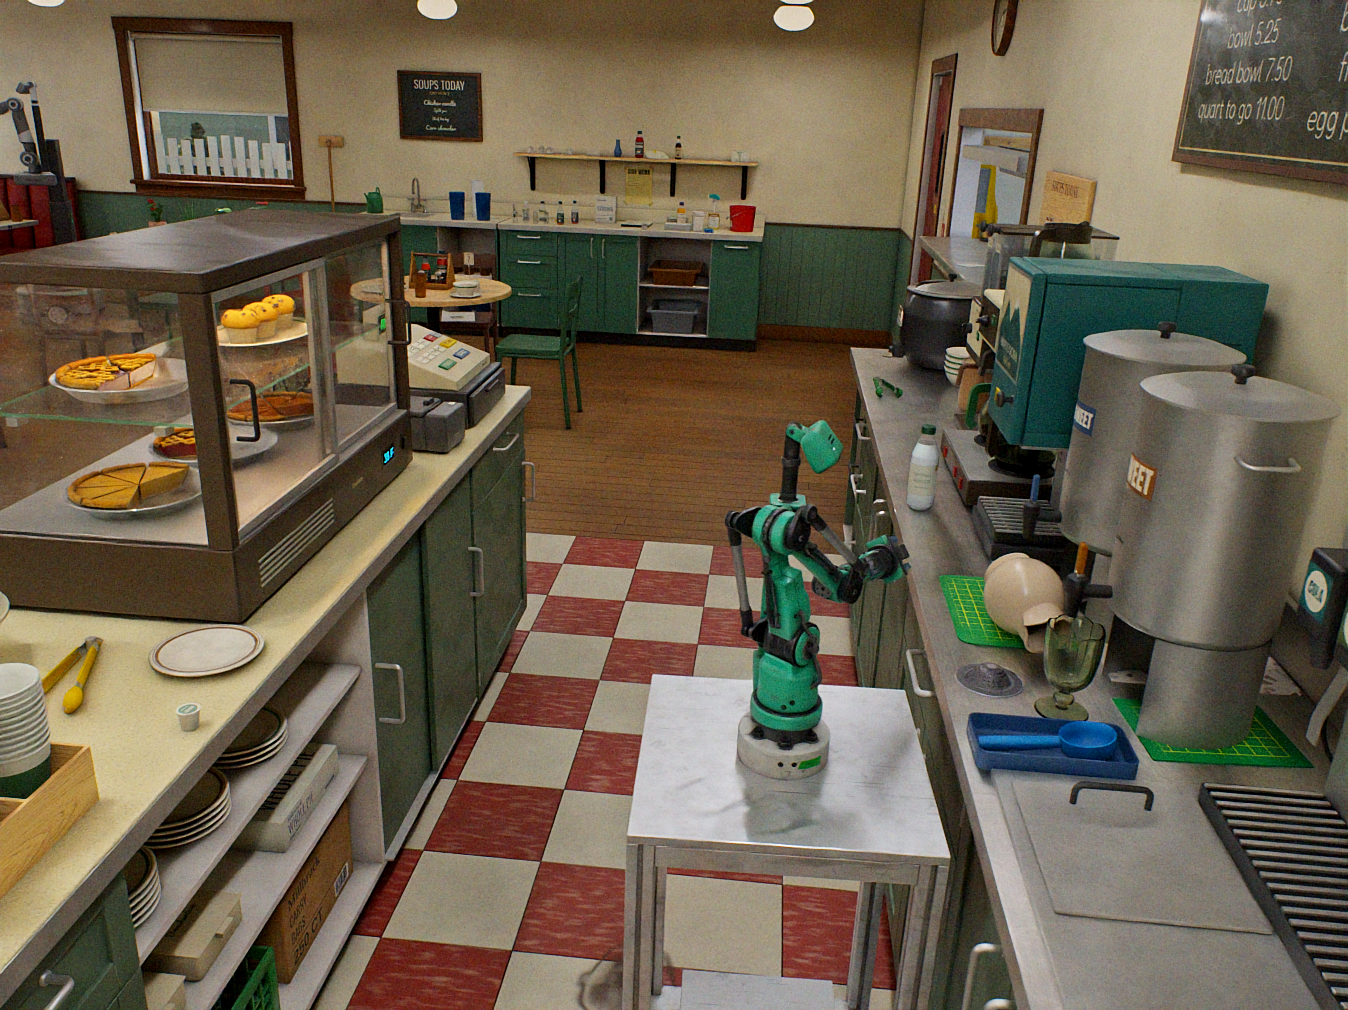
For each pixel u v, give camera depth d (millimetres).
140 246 1882
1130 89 3047
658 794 1578
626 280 8226
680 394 7074
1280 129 2055
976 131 5842
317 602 1976
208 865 1693
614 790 2987
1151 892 1300
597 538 4700
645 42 8161
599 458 5749
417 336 3223
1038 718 1640
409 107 8482
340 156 8681
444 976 2336
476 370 3195
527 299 8353
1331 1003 1126
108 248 1845
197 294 1663
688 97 8266
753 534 1510
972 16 5785
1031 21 4359
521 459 3541
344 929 2282
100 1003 1360
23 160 8084
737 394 7127
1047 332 2089
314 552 2146
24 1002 1223
